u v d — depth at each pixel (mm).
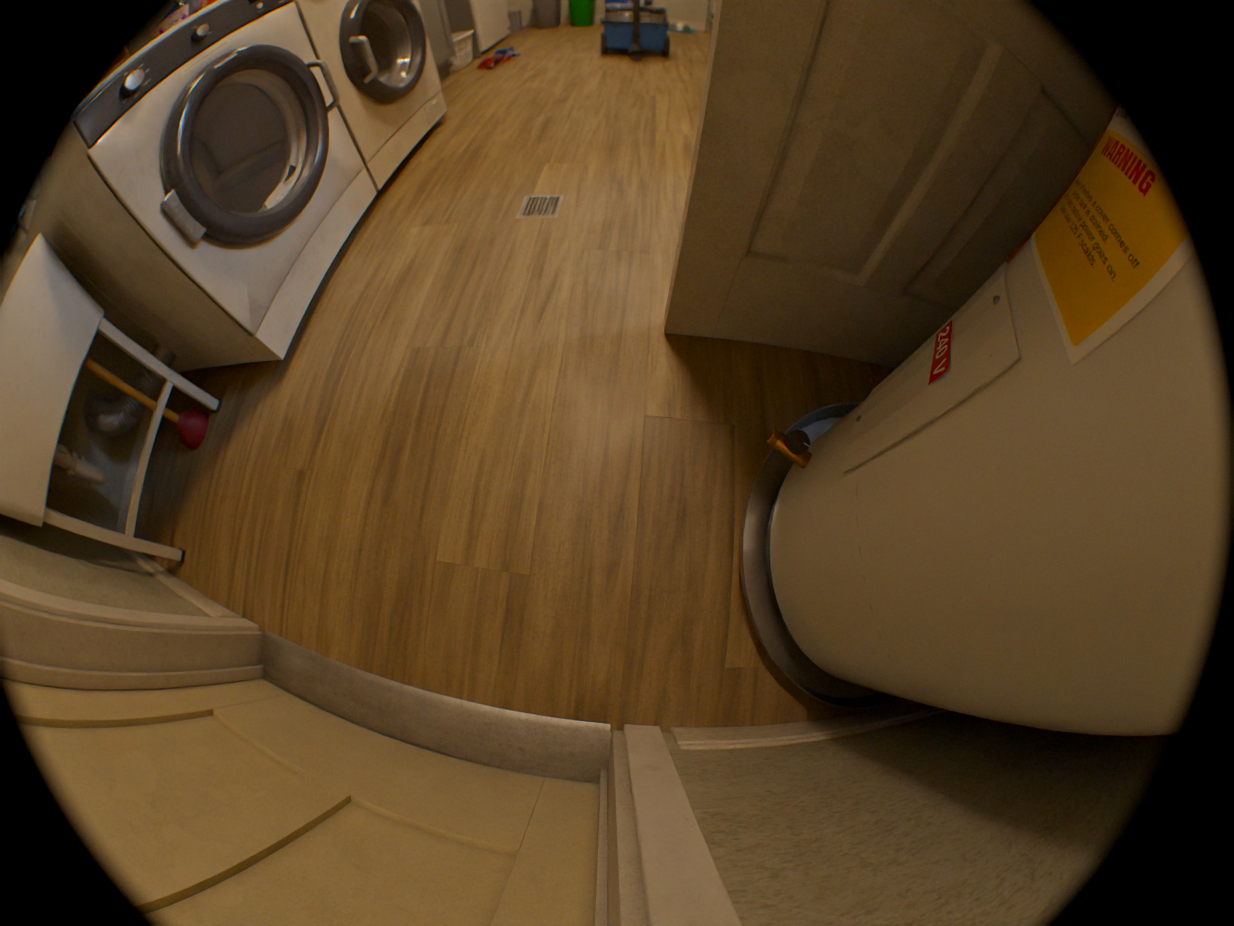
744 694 594
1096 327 77
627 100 1200
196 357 720
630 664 617
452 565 670
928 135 249
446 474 720
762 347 792
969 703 218
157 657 308
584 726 583
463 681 608
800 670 598
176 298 459
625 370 777
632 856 233
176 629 381
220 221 413
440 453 732
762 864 203
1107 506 79
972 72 120
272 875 130
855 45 179
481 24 1370
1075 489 106
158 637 322
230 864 100
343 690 589
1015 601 155
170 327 553
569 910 222
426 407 763
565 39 1683
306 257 760
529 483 712
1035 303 135
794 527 537
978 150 219
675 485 707
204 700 359
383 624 636
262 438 756
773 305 663
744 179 417
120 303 390
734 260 572
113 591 315
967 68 119
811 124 312
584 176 990
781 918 127
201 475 732
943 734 376
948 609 228
